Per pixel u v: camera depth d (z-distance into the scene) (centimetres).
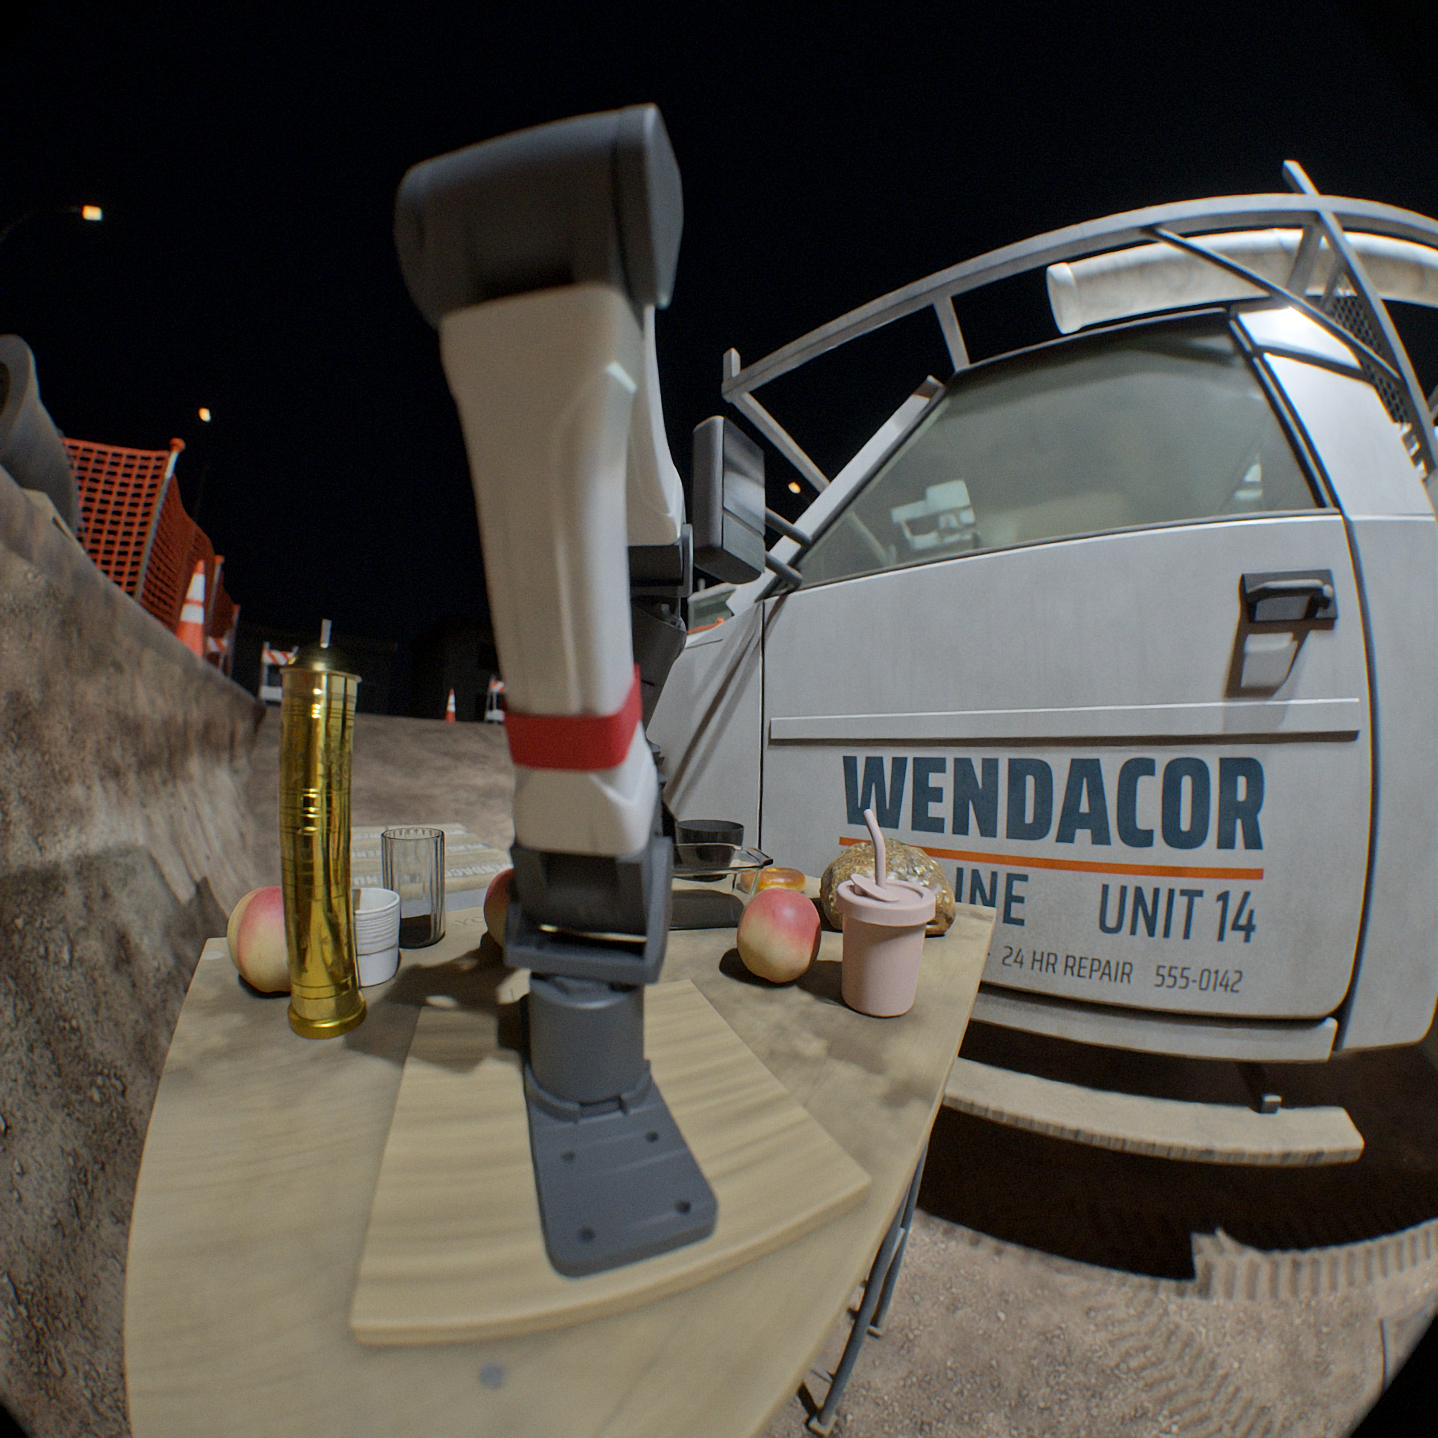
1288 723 37.4
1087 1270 44.1
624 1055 19.0
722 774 121.6
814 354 114.8
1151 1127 42.2
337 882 24.3
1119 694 59.4
